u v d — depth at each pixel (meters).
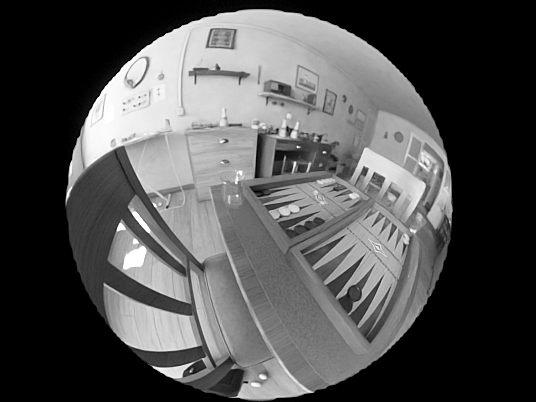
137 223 0.162
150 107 0.828
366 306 0.115
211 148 1.150
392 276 0.144
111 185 0.103
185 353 0.094
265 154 1.496
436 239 0.924
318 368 0.058
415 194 0.294
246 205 0.307
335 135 2.317
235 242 0.220
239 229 0.244
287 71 1.178
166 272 0.728
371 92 1.594
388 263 0.170
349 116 2.136
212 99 1.122
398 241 0.217
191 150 1.066
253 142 1.313
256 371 0.303
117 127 0.695
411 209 0.318
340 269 0.174
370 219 0.287
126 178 0.145
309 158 1.742
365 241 0.223
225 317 0.286
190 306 0.220
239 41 0.699
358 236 0.235
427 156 2.584
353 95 1.788
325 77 1.372
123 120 0.704
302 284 0.164
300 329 0.111
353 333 0.076
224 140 1.142
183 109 1.043
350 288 0.140
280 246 0.210
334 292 0.143
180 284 0.686
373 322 0.089
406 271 0.125
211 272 0.401
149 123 0.931
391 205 1.768
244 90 1.196
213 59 0.792
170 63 0.595
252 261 0.191
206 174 1.295
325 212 0.296
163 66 0.576
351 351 0.065
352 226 0.261
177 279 0.709
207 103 1.128
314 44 0.781
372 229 0.254
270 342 0.099
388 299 0.110
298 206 0.307
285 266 0.188
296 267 0.175
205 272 0.405
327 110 1.830
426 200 2.209
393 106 1.492
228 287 0.364
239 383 0.142
